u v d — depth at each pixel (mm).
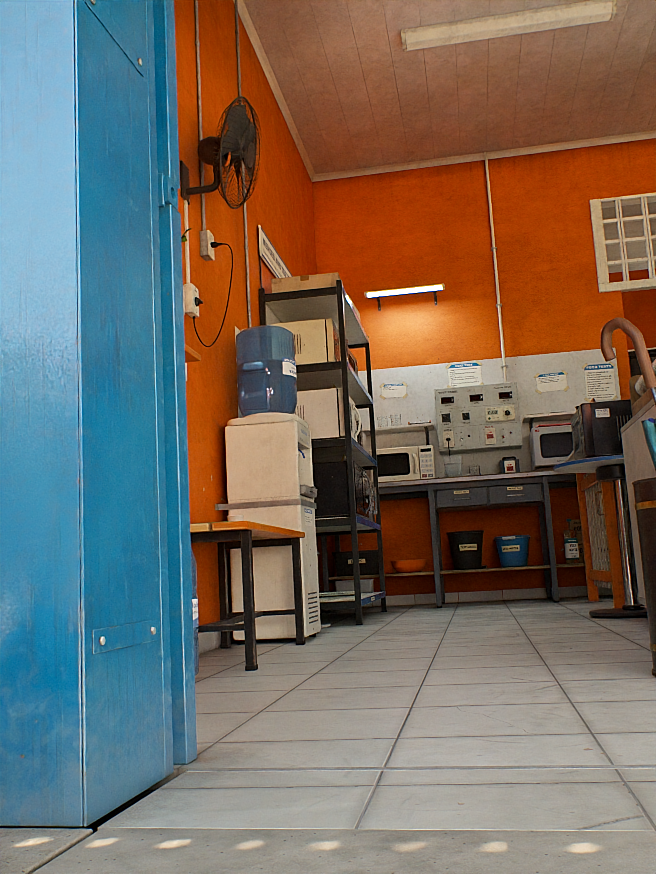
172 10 1586
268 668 2660
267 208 5228
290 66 5489
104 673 1113
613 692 1828
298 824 998
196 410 3529
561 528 6318
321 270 6912
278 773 1258
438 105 6055
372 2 4912
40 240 1162
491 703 1774
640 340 2031
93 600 1101
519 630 3560
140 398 1297
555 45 5422
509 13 5071
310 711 1801
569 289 6557
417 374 6644
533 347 6540
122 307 1263
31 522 1107
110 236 1243
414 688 2052
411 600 6417
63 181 1167
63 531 1096
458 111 6152
